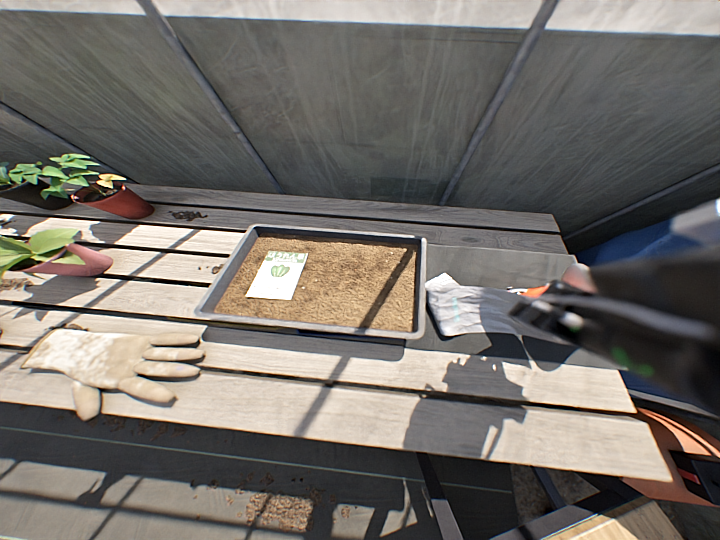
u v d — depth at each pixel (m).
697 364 0.092
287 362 0.294
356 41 0.305
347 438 0.249
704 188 0.506
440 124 0.413
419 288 0.301
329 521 0.648
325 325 0.268
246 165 0.579
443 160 0.498
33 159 0.642
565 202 0.603
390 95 0.371
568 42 0.285
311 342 0.309
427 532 0.638
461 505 0.669
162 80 0.383
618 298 0.113
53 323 0.320
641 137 0.401
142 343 0.287
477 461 0.727
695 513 0.667
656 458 0.242
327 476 0.702
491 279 0.370
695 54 0.285
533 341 0.312
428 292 0.317
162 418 0.258
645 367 0.113
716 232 0.132
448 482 0.698
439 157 0.491
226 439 0.751
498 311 0.312
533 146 0.441
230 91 0.390
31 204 0.426
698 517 0.662
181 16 0.296
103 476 0.696
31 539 0.621
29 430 0.759
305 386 0.278
